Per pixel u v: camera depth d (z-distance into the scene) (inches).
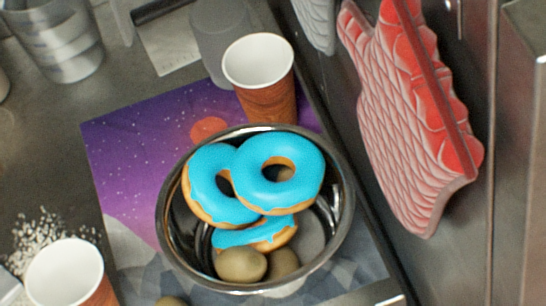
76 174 45.92
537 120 19.05
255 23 49.52
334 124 49.94
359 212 41.83
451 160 21.32
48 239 43.96
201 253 41.85
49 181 45.97
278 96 42.14
